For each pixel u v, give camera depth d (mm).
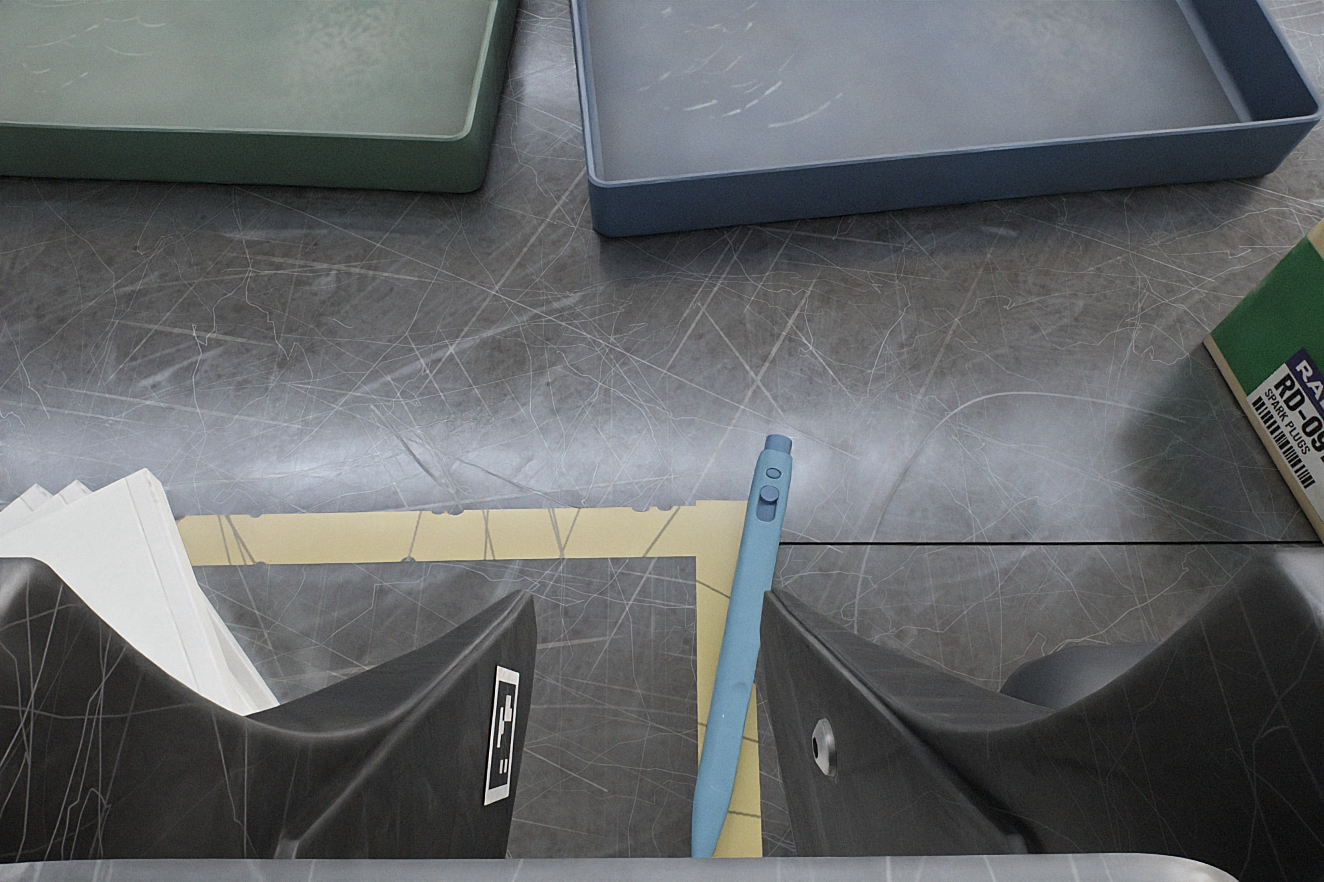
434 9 440
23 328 368
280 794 55
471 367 356
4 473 340
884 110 405
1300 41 423
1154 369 348
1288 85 375
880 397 346
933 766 67
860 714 87
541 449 339
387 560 321
